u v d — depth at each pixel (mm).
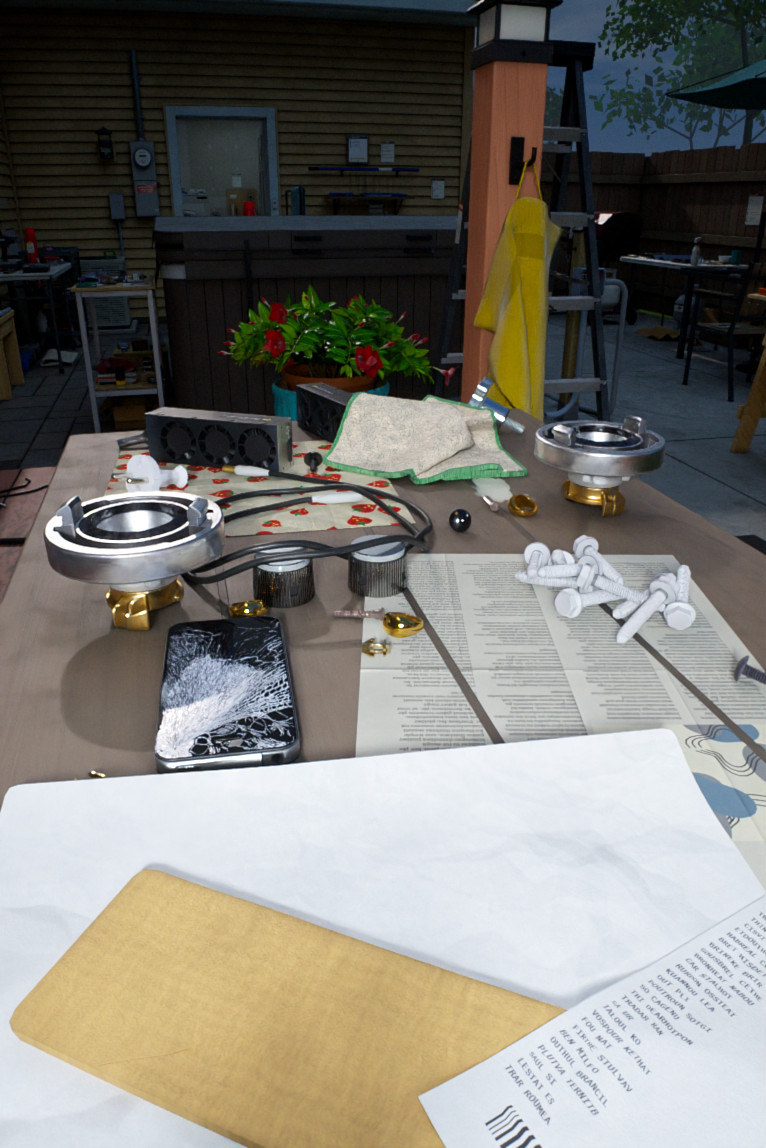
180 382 4257
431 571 516
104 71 7519
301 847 293
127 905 263
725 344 7383
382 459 707
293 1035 221
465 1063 214
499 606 472
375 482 677
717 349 7200
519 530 581
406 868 284
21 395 5365
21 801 309
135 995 233
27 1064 216
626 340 7611
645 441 617
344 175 8454
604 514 604
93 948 248
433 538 567
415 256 4234
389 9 7507
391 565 475
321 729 361
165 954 246
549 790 318
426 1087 208
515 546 555
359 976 239
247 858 288
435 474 676
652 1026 224
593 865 285
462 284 4391
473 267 1328
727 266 6768
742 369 6217
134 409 4501
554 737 356
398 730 361
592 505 631
